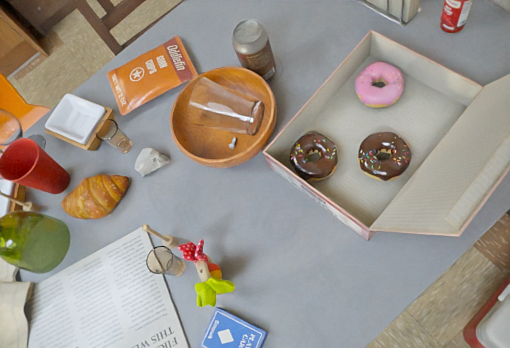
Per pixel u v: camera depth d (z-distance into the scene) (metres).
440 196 0.477
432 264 0.627
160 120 0.839
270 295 0.662
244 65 0.762
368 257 0.651
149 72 0.843
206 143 0.777
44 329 0.717
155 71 0.841
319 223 0.688
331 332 0.622
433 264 0.627
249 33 0.717
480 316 1.140
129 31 2.002
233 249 0.704
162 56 0.856
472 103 0.629
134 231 0.751
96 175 0.777
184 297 0.691
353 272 0.648
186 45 0.899
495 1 0.804
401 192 0.599
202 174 0.772
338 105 0.760
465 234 0.633
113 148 0.838
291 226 0.697
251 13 0.892
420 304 1.284
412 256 0.638
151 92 0.835
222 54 0.868
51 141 0.880
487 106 0.565
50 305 0.732
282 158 0.745
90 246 0.766
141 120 0.849
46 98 1.957
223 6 0.918
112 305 0.707
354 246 0.662
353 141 0.727
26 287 0.737
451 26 0.749
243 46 0.715
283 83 0.808
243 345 0.624
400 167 0.659
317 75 0.798
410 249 0.642
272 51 0.843
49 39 2.109
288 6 0.877
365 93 0.721
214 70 0.763
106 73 0.919
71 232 0.786
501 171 0.398
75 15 2.134
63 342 0.701
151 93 0.836
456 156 0.526
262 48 0.724
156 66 0.845
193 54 0.885
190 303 0.685
